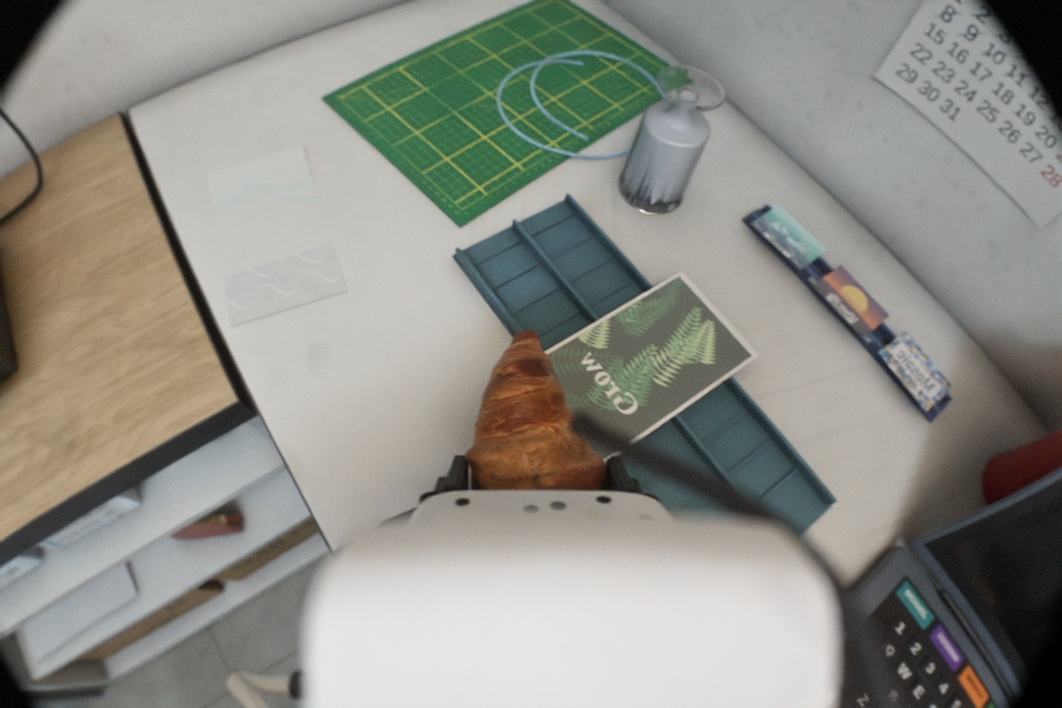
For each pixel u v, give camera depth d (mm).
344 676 56
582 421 98
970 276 448
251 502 877
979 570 325
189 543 840
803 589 58
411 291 447
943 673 327
